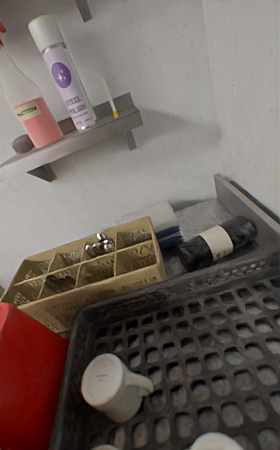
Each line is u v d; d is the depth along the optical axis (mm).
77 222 901
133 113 525
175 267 626
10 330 345
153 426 358
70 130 694
